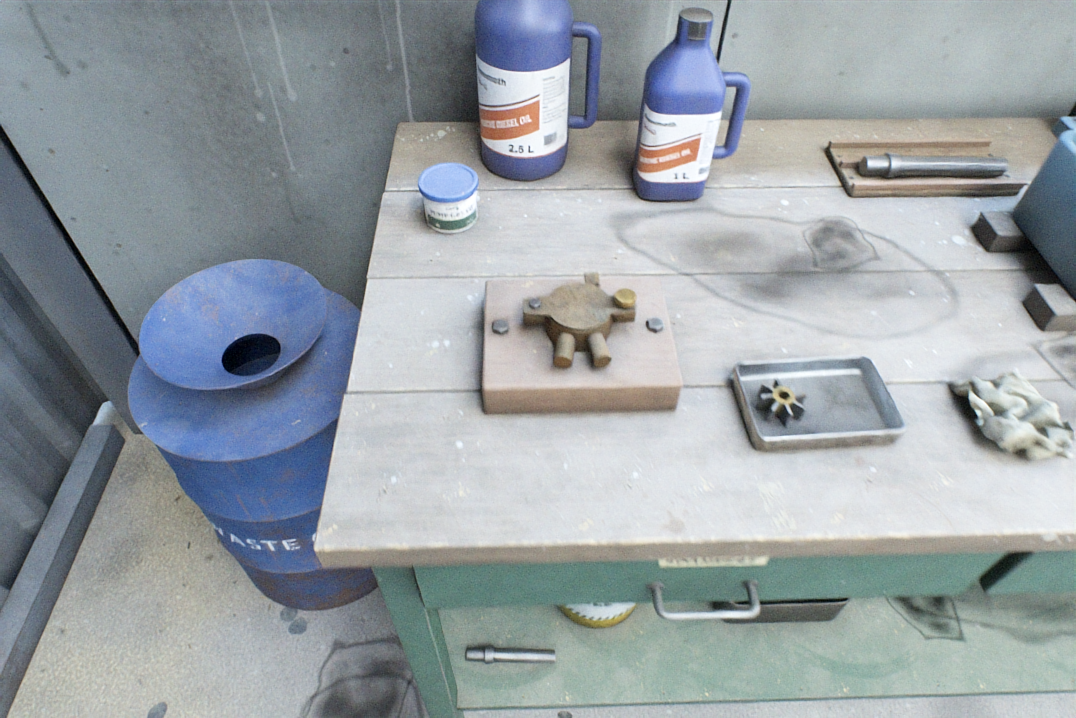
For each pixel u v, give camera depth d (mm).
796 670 1195
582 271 873
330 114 1114
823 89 1107
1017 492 670
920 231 932
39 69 1045
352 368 765
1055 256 826
